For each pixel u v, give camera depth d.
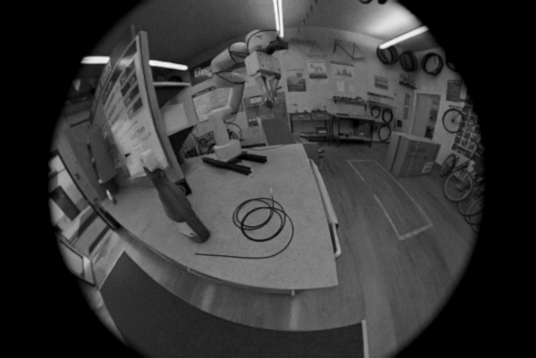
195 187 0.527
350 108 2.612
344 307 0.463
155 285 0.635
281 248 0.249
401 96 1.813
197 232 0.252
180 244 0.271
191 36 1.186
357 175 1.771
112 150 0.527
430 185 1.009
